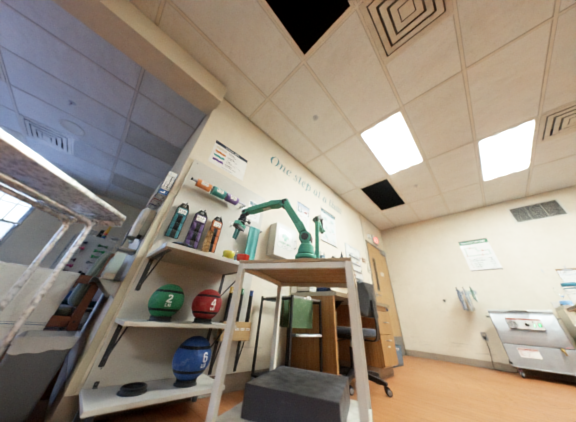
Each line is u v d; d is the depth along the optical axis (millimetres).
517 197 3681
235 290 902
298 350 1734
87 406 759
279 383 785
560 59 1825
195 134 2477
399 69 1986
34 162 661
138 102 2507
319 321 1630
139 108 2582
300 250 1154
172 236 1380
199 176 1745
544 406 1561
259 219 2112
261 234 2083
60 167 3850
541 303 3009
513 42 1739
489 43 1760
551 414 1407
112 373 989
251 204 2099
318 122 2581
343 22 1704
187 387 1023
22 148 620
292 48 1893
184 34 1856
